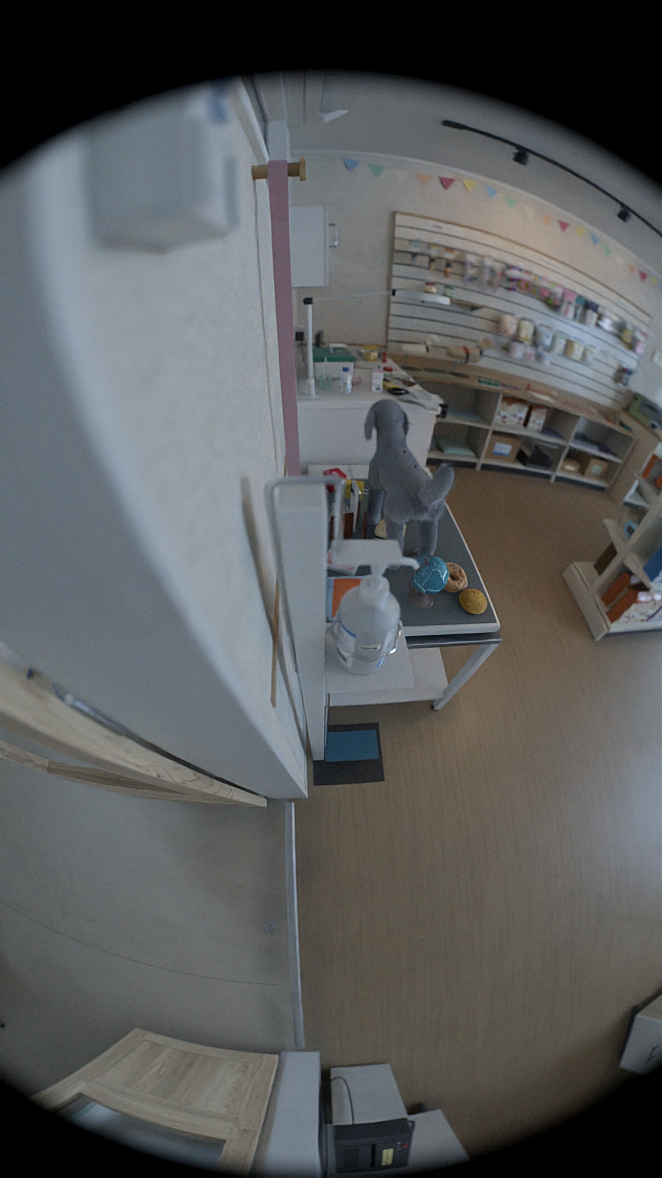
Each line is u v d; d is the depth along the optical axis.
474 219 0.831
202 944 0.744
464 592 0.769
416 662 1.204
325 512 0.249
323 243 0.648
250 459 0.288
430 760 1.134
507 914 0.769
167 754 0.745
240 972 0.690
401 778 1.101
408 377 1.188
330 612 0.759
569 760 1.080
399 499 0.686
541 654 1.373
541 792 1.022
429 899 0.844
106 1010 0.477
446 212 0.831
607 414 1.900
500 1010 0.513
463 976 0.645
